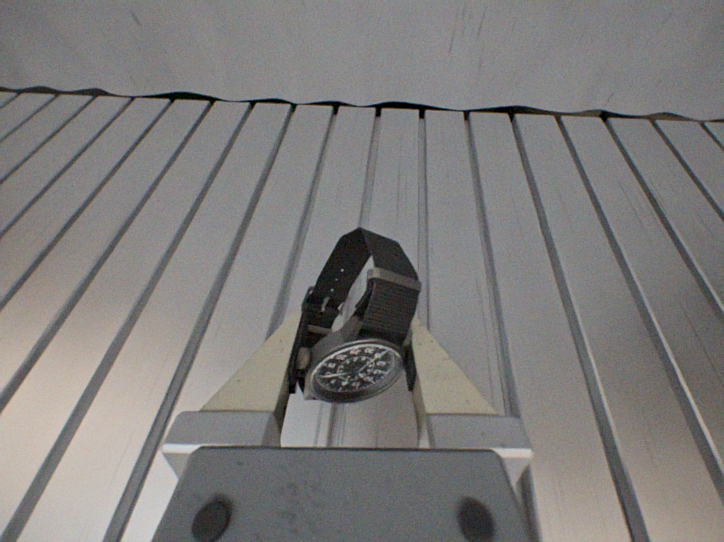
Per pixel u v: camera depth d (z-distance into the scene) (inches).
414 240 11.03
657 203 12.00
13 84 17.22
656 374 8.36
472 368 8.50
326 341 4.22
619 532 6.56
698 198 12.02
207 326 9.34
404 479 2.43
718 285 9.86
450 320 9.30
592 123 14.91
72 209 12.09
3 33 15.28
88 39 14.66
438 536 2.13
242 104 16.24
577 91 14.63
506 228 11.29
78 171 13.37
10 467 7.34
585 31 12.75
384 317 4.18
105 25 14.19
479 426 3.41
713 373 8.35
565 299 10.02
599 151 13.71
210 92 16.57
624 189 12.35
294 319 5.05
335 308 6.65
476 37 13.06
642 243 10.83
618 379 8.30
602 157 13.48
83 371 8.58
